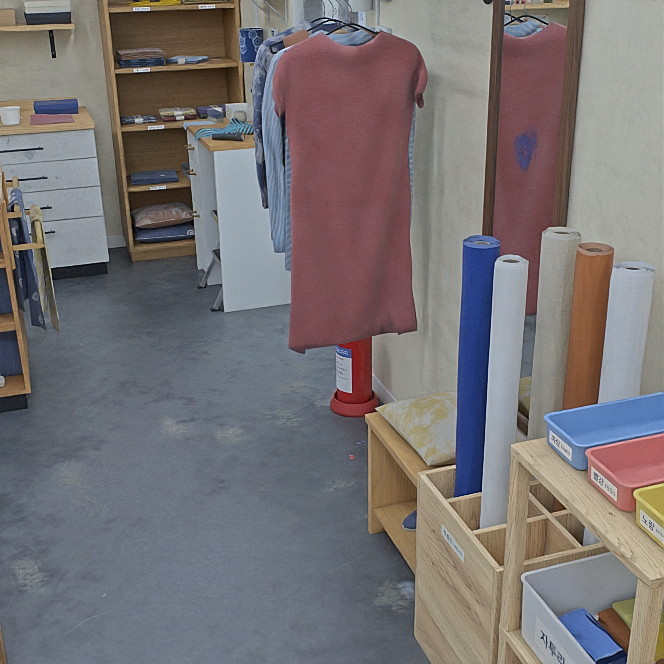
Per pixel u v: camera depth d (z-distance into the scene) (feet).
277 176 9.341
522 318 6.350
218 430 11.732
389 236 9.741
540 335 7.107
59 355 13.966
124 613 8.552
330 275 9.627
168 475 10.758
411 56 9.026
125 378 13.186
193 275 17.235
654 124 6.265
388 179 9.399
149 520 9.924
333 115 8.939
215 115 16.077
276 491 10.406
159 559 9.292
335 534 9.633
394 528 9.171
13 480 10.716
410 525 9.099
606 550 6.618
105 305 15.874
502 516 6.945
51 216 16.480
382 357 12.182
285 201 9.402
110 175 18.368
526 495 5.946
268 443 11.407
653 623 4.753
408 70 9.065
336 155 9.099
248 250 15.215
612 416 5.986
